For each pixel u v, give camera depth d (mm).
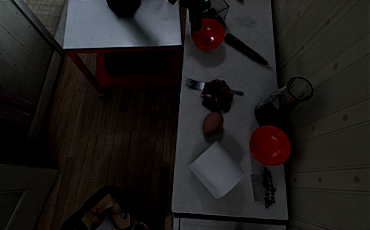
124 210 935
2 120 1053
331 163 495
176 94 1573
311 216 548
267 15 859
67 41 971
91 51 994
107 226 833
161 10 1055
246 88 749
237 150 677
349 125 453
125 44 982
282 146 650
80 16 1018
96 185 1363
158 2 1070
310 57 609
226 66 773
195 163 565
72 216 868
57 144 1431
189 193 629
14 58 1171
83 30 994
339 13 510
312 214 545
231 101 730
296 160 635
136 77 1378
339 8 511
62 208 1311
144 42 991
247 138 692
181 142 676
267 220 698
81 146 1435
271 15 860
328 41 540
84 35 986
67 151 1420
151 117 1526
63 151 1419
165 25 1028
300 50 663
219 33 770
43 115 1448
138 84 1381
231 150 676
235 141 686
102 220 892
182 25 1797
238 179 546
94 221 875
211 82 712
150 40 996
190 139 681
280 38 805
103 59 1407
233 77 760
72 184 1357
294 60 693
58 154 1411
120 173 1394
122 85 1373
